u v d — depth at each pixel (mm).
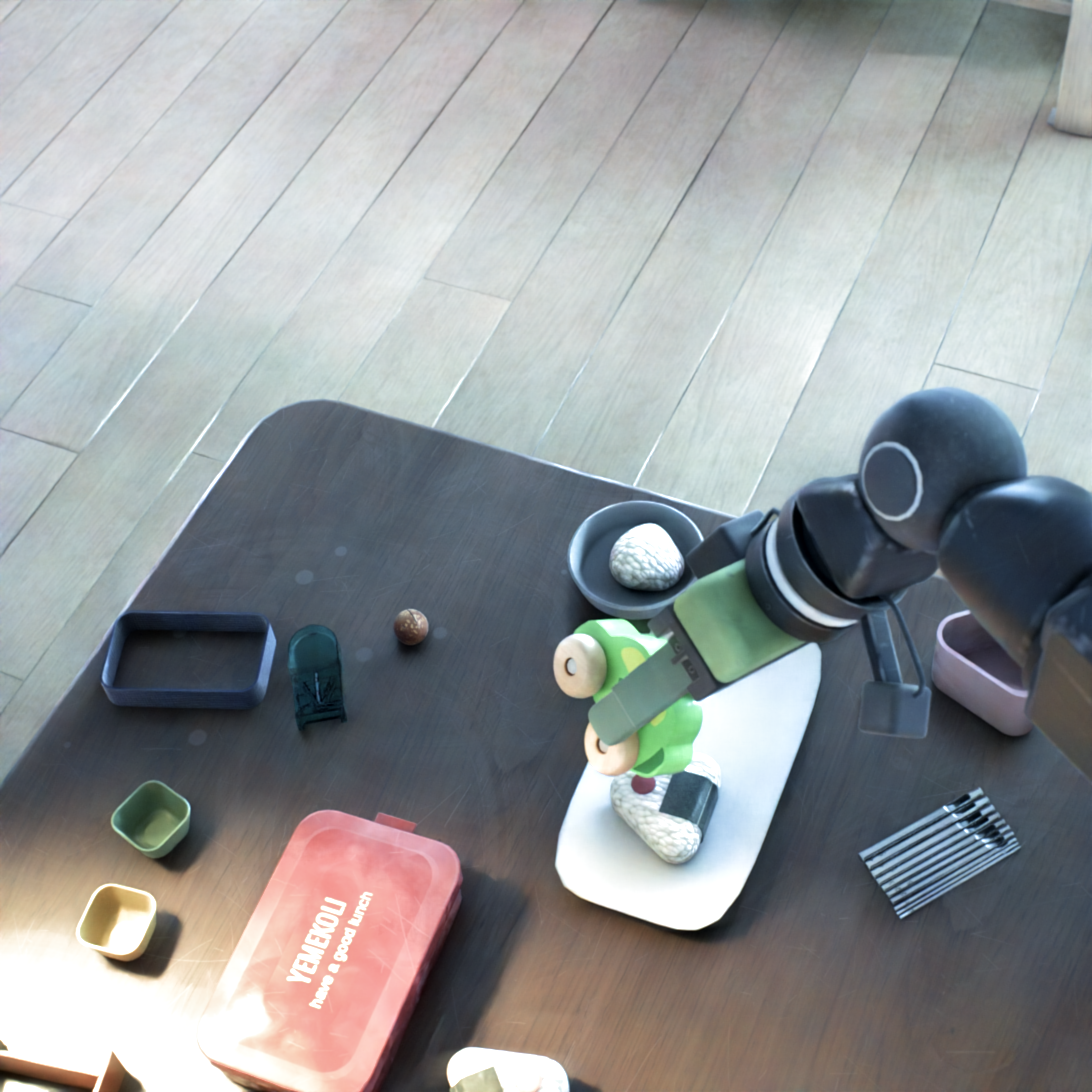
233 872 1233
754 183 2769
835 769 1243
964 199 2705
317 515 1431
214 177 2896
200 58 3110
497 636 1340
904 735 803
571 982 1160
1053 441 2388
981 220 2673
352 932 1136
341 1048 1088
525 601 1359
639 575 1312
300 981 1117
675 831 1175
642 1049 1126
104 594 2366
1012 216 2672
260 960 1131
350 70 3046
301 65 3068
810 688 1269
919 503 747
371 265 2726
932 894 1173
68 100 3069
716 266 2658
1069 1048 1100
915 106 2855
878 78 2908
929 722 1260
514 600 1360
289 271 2735
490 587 1370
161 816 1263
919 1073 1099
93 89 3082
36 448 2547
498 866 1218
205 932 1205
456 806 1251
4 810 1280
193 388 2594
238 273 2743
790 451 2418
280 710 1315
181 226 2826
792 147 2816
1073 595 683
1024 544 709
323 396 2560
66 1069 1115
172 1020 1166
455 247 2735
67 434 2559
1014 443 755
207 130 2977
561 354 2570
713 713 1270
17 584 2390
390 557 1397
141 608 1387
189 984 1181
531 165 2842
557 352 2574
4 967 1200
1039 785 1220
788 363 2520
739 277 2639
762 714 1266
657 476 2410
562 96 2948
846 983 1142
